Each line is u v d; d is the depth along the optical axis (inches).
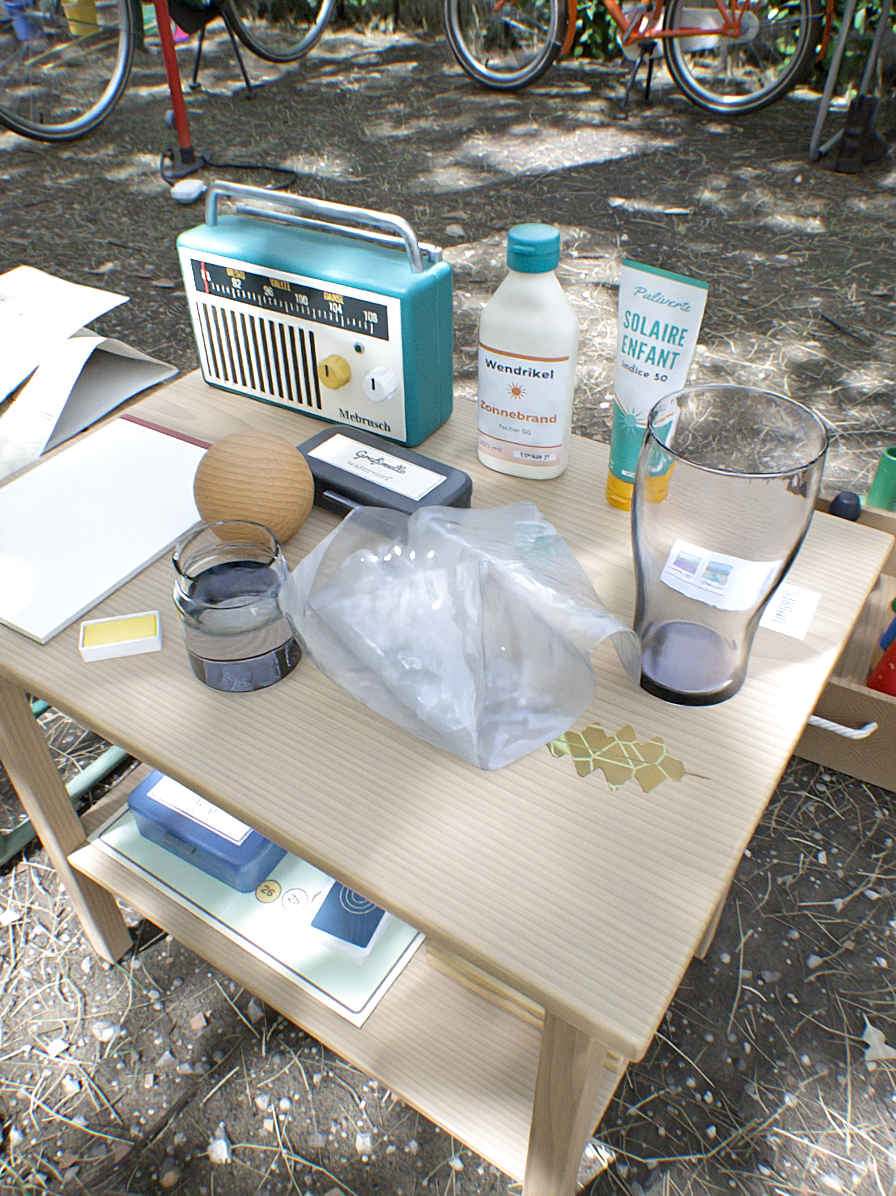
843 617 22.02
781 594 22.62
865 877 39.27
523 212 99.44
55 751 44.95
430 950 28.06
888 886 38.95
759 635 21.60
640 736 19.36
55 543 24.15
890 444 64.60
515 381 24.61
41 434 30.36
